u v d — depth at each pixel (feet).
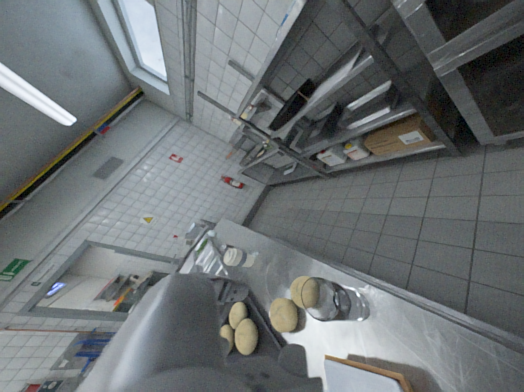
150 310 0.193
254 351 1.378
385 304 0.908
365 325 0.921
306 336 1.132
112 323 7.167
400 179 4.084
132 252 7.596
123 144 7.692
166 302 0.207
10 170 5.477
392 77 2.357
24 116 4.822
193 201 8.906
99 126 6.831
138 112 8.024
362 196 4.687
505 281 2.095
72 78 5.246
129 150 7.781
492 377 0.570
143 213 7.885
